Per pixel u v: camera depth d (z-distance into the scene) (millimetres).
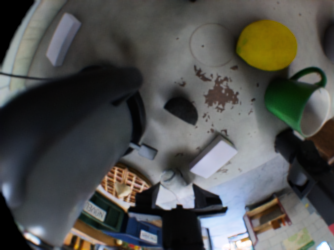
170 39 143
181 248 88
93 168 79
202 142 233
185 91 184
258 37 105
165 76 168
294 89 135
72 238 665
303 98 117
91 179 76
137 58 147
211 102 198
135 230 383
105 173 105
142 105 174
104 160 98
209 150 224
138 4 103
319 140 971
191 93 187
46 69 93
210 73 176
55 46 73
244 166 285
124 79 64
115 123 118
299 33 148
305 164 155
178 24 133
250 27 108
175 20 129
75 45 102
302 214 1810
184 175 270
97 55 127
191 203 1923
